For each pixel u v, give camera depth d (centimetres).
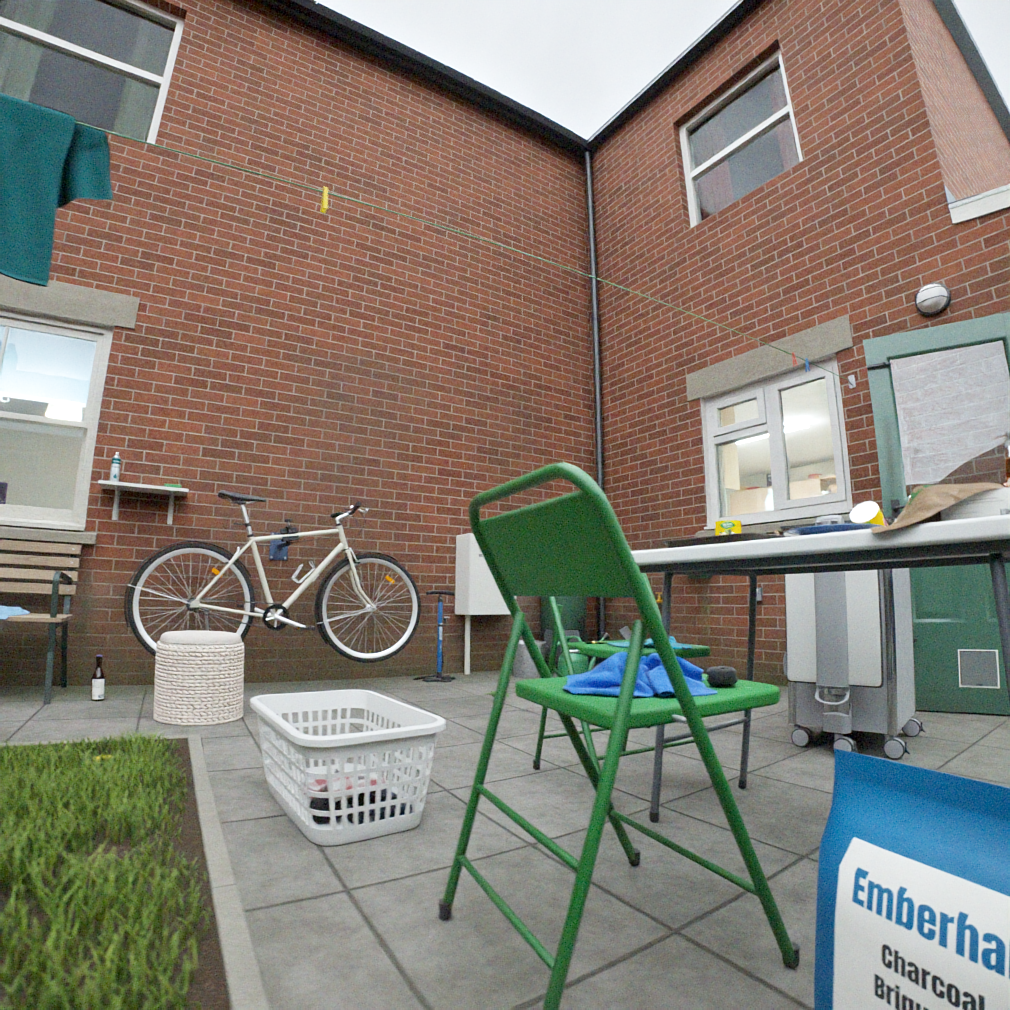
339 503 382.0
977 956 39.0
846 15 320.1
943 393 269.5
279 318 372.4
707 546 121.6
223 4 368.6
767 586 354.8
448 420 437.4
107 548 299.4
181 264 338.5
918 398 280.9
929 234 277.1
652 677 85.8
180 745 188.8
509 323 482.5
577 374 519.1
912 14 308.7
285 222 381.2
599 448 498.3
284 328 373.7
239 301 358.0
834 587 187.6
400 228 433.7
